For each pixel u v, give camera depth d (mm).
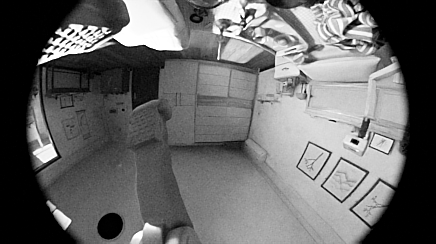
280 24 252
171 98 1971
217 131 2481
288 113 1397
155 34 286
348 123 413
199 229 726
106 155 1583
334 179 518
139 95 2246
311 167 874
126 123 2369
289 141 1353
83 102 1119
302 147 1091
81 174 681
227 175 1881
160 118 57
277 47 467
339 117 510
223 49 1341
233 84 2211
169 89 1897
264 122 2065
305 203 754
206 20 316
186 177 1700
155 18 168
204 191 1415
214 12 254
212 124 2391
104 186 818
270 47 493
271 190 1414
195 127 2318
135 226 503
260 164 2077
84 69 861
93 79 1296
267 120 1962
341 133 559
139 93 2228
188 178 1682
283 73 1039
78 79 798
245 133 2725
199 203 1156
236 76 2160
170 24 220
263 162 1978
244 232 691
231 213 1008
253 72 2181
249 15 253
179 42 395
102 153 1580
